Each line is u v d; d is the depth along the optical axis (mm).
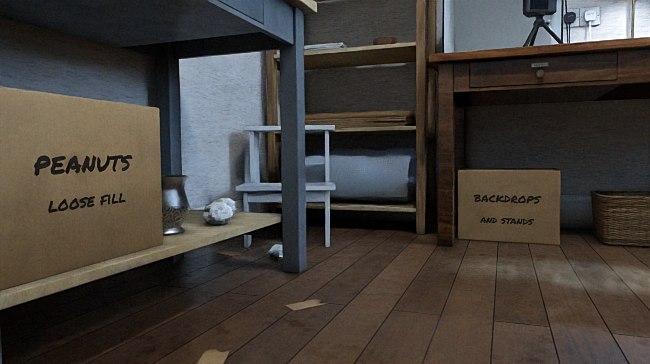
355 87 2696
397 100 2617
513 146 2423
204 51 1611
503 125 2435
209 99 2022
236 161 2231
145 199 994
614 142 2267
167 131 1644
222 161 2120
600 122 2283
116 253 917
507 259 1665
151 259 959
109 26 1237
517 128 2412
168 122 1640
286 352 903
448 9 2187
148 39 1380
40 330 1030
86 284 1394
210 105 2029
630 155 2247
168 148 1646
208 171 2020
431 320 1067
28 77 1252
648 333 979
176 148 1671
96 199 869
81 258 837
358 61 2514
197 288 1341
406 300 1214
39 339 979
